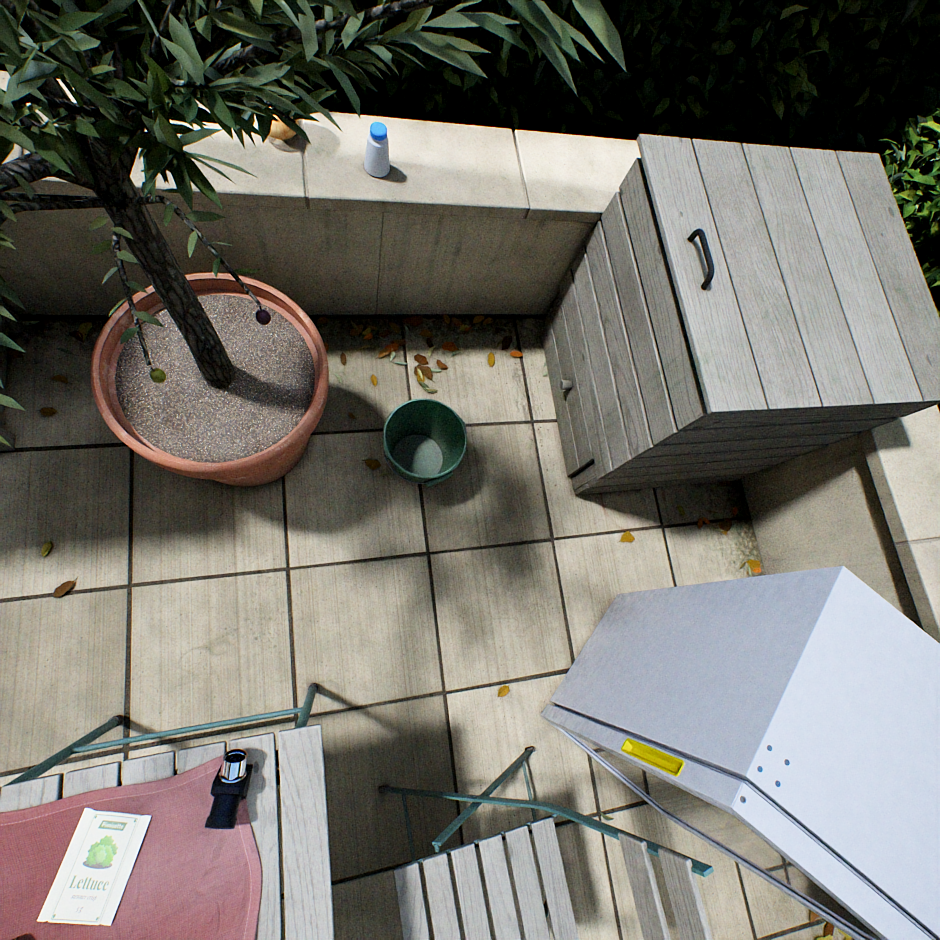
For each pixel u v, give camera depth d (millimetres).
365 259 1507
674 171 1182
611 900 1481
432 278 1637
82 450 1480
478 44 1372
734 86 1758
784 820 772
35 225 1239
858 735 834
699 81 1582
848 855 780
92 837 696
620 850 1520
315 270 1522
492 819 1467
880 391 1146
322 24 307
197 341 1009
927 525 1373
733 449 1429
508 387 1830
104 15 408
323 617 1506
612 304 1399
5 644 1327
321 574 1535
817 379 1115
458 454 1550
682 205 1160
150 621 1408
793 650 871
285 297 1264
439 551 1631
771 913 1570
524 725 1551
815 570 964
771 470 1797
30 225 1237
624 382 1374
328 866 749
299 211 1299
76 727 1315
